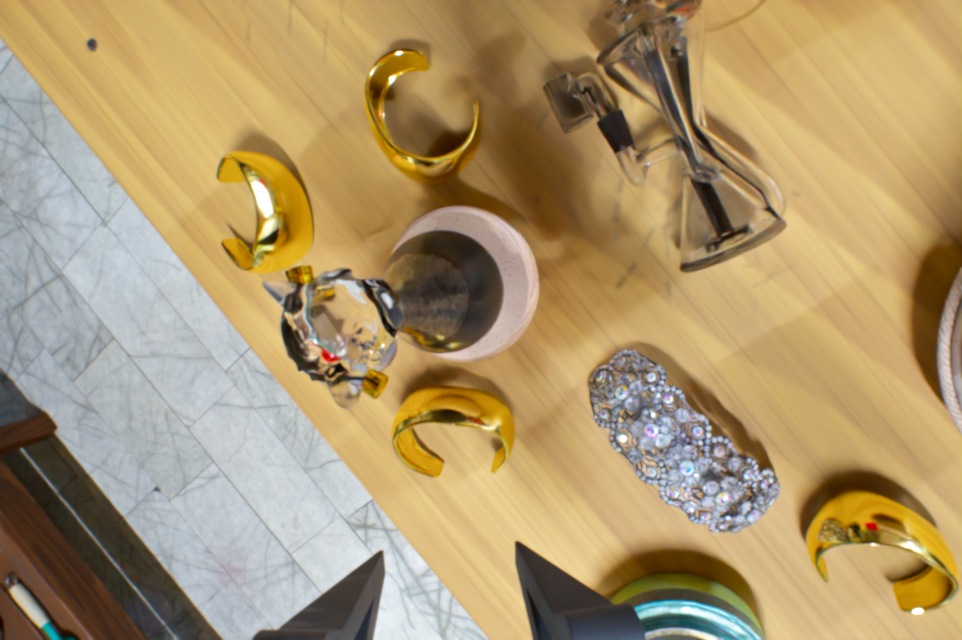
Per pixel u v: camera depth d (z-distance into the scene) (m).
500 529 0.368
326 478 1.333
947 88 0.275
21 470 1.540
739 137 0.299
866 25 0.278
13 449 1.405
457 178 0.334
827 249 0.299
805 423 0.316
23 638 1.259
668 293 0.320
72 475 1.504
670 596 0.322
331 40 0.336
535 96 0.317
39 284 1.417
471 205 0.335
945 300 0.291
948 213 0.284
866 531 0.285
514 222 0.332
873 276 0.296
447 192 0.337
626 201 0.316
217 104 0.359
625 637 0.158
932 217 0.286
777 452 0.322
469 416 0.323
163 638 1.535
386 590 1.352
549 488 0.356
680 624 0.312
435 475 0.355
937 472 0.306
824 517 0.305
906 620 0.323
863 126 0.285
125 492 1.475
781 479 0.324
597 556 0.357
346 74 0.338
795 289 0.305
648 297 0.323
